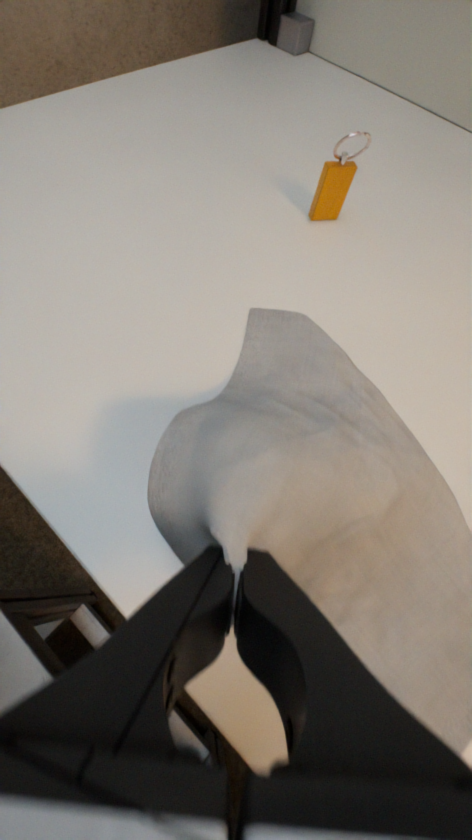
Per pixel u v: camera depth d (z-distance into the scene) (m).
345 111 0.453
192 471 0.127
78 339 0.245
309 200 0.352
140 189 0.331
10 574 0.831
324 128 0.425
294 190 0.357
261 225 0.325
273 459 0.127
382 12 0.451
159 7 0.523
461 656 0.175
